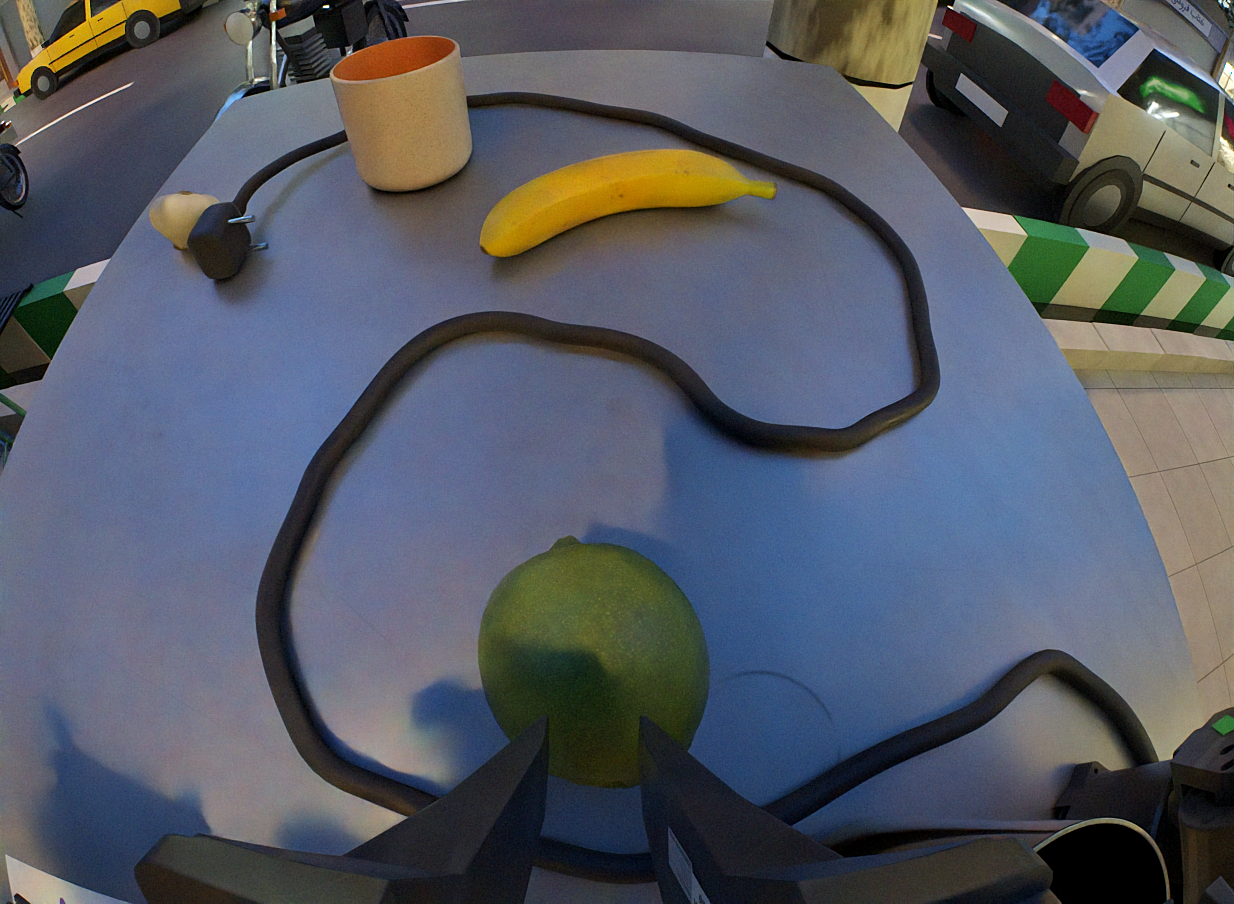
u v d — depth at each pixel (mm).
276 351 247
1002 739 156
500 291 267
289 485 208
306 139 369
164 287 277
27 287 1730
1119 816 103
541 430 224
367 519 201
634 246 288
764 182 297
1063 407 239
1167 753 140
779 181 332
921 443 224
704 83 419
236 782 146
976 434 228
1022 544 198
